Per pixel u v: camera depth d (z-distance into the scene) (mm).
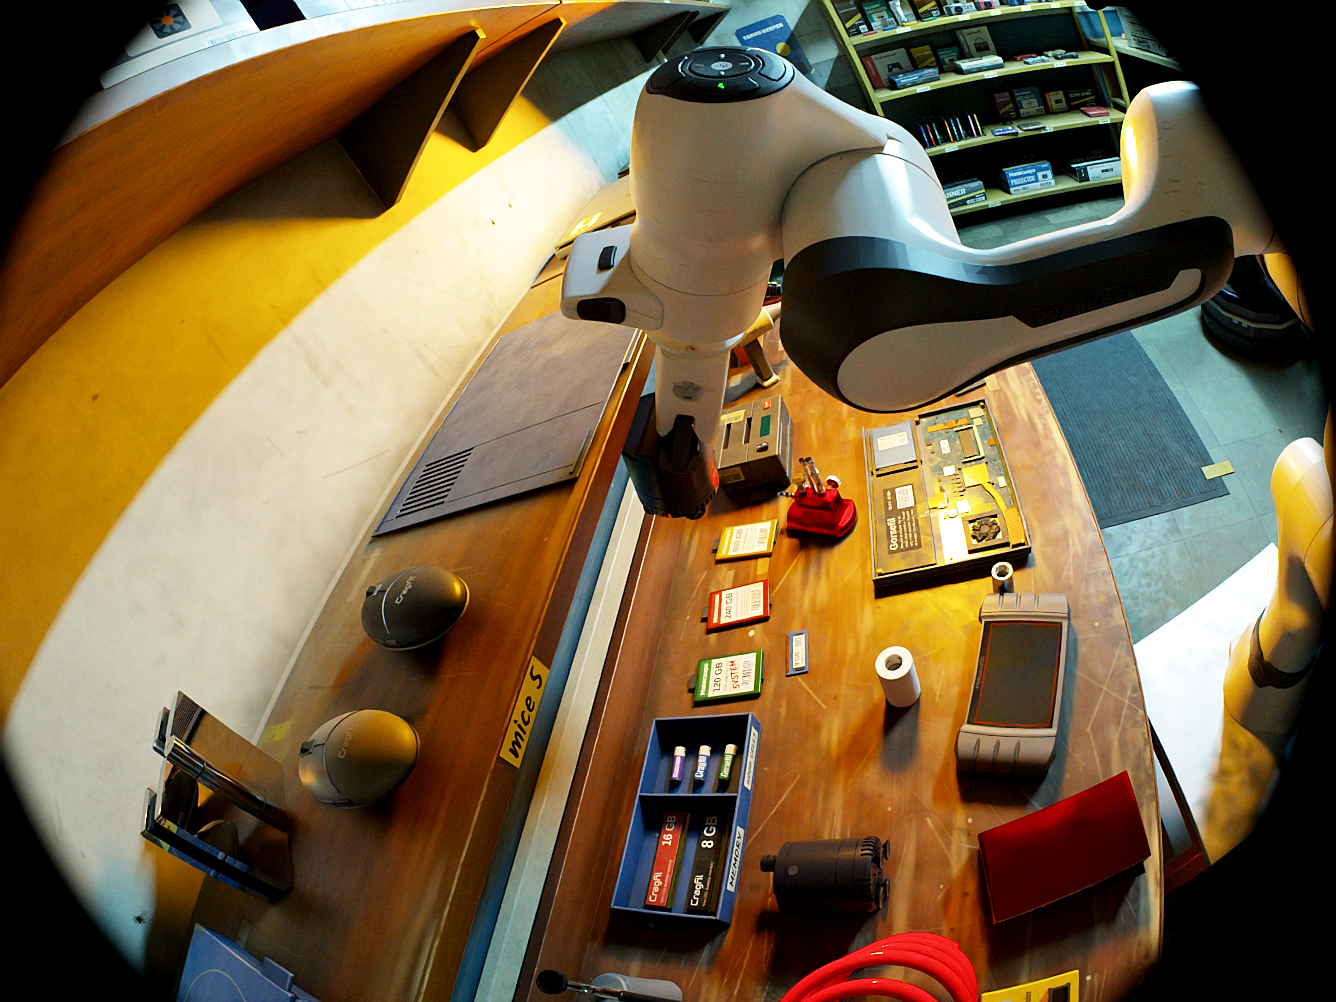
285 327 503
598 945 629
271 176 491
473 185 801
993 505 793
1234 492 1168
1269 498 1069
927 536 814
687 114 239
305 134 445
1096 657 576
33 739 226
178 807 232
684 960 572
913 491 882
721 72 236
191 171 285
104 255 266
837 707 731
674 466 471
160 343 380
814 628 833
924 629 741
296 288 518
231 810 273
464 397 649
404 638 350
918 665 711
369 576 480
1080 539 690
